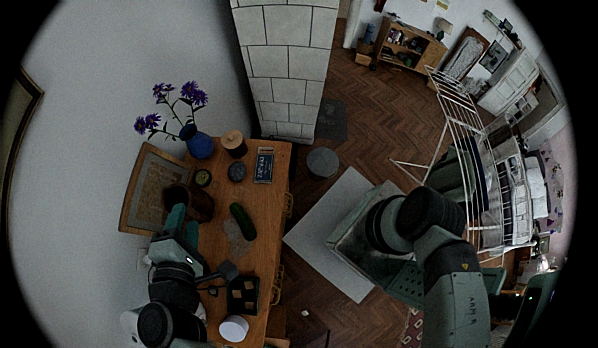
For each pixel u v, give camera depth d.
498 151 1.095
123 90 0.316
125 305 0.316
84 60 0.148
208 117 0.857
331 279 0.575
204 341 0.142
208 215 0.490
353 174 0.706
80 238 0.216
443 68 1.904
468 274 0.115
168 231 0.236
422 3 1.055
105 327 0.189
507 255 1.084
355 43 2.192
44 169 0.116
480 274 0.104
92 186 0.270
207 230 0.579
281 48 0.748
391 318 1.127
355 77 2.054
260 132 1.770
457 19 0.943
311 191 1.560
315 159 1.364
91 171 0.264
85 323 0.123
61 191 0.170
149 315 0.122
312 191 1.560
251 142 0.688
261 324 0.466
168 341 0.100
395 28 1.568
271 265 0.539
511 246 0.709
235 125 1.267
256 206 0.605
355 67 2.136
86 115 0.218
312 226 0.644
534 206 0.761
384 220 0.356
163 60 0.429
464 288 0.103
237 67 1.068
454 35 1.247
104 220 0.309
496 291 0.080
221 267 0.218
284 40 0.698
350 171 0.711
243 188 0.627
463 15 0.798
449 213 0.220
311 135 1.551
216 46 0.729
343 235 0.411
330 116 1.821
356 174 0.706
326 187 1.569
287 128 1.493
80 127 0.209
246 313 0.446
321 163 1.348
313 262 0.600
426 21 1.313
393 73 2.129
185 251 0.230
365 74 2.085
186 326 0.134
